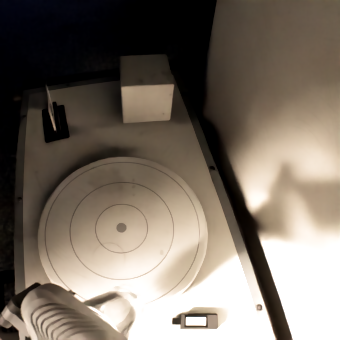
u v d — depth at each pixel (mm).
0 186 1298
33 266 490
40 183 582
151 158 636
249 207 600
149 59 648
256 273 593
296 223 437
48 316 139
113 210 527
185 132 682
